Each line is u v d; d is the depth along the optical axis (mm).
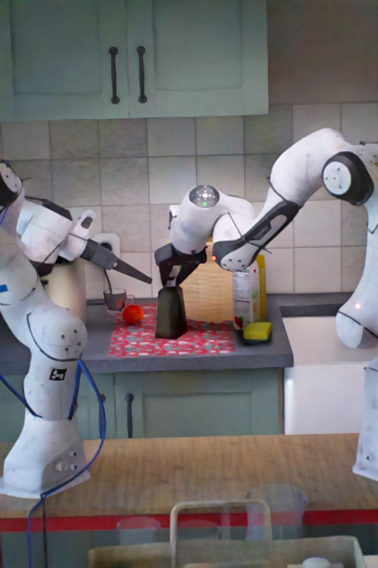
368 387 3083
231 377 3439
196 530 3534
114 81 3474
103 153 3892
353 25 3831
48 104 3528
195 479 3088
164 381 3440
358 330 2986
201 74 3524
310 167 3069
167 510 2939
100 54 3510
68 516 2947
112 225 3936
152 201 3923
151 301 3944
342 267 3969
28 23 3491
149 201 3926
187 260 3414
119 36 3493
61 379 3047
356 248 3958
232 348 3443
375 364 3085
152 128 3878
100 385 3440
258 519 2945
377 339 3006
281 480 3068
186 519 2945
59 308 3019
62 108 3531
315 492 2994
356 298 3016
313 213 3934
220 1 3485
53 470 3048
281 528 3550
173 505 2944
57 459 3054
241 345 3471
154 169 3903
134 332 3616
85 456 3250
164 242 3948
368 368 3094
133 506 2944
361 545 3548
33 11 3485
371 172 2964
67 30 3496
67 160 3895
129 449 3288
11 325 3074
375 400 3072
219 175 3908
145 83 3519
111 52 3470
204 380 3440
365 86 3867
